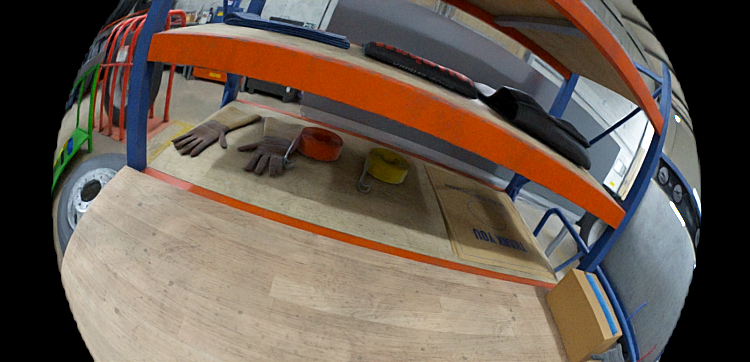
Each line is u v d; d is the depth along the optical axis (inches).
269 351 12.21
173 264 13.38
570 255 124.78
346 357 13.66
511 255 30.31
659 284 29.70
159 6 10.47
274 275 16.38
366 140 41.67
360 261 20.27
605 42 12.54
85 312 5.87
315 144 30.53
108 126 61.46
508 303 21.92
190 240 15.40
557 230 145.29
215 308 12.73
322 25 144.57
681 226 25.34
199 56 13.88
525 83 42.69
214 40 13.45
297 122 38.32
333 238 22.37
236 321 12.76
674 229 28.49
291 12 138.00
